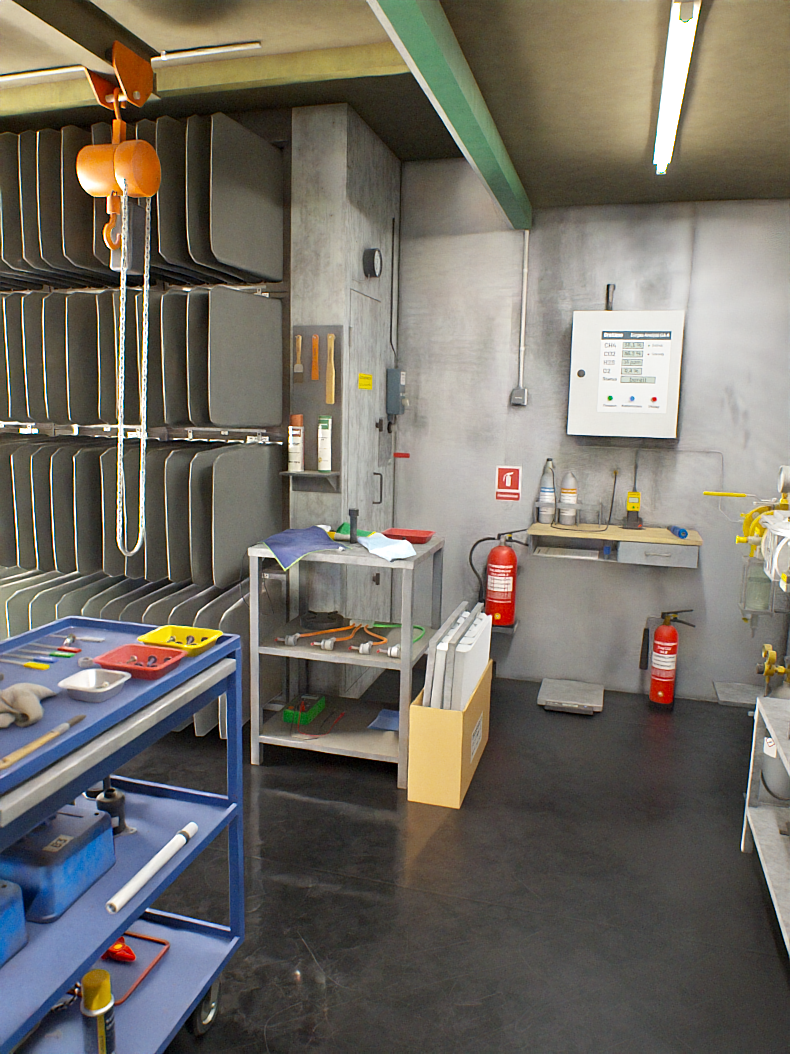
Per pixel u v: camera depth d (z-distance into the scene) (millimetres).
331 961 1975
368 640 3091
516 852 2486
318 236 3228
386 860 2428
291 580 3481
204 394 2964
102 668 1486
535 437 3881
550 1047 1714
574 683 3918
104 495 3054
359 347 3449
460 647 2757
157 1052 1454
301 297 3285
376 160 3512
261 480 3257
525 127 2655
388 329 3857
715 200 3503
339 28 2492
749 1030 1765
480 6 1844
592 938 2081
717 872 2390
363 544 2978
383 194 3642
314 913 2163
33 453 3240
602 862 2438
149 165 2405
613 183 3291
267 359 3227
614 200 3561
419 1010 1817
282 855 2441
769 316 3511
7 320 3055
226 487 2984
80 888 1417
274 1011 1803
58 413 3099
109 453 3062
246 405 3098
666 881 2341
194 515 2971
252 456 3177
